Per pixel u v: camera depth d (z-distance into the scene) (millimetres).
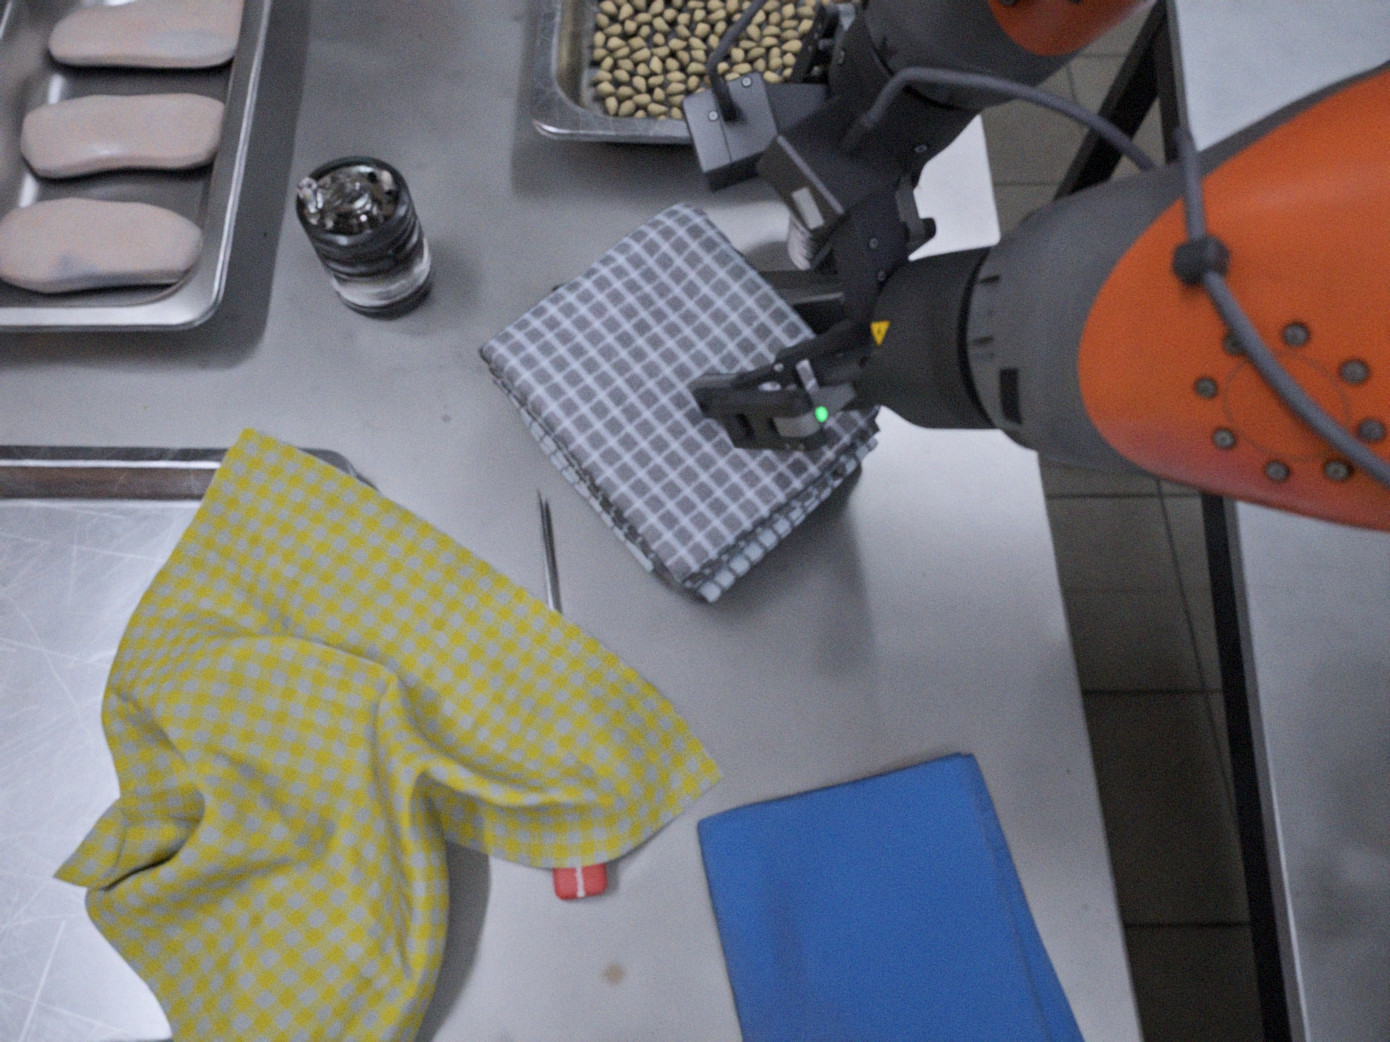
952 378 390
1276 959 602
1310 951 583
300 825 479
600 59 706
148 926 474
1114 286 311
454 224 655
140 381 603
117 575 554
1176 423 304
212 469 561
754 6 431
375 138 681
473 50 715
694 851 505
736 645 548
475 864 501
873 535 575
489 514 575
